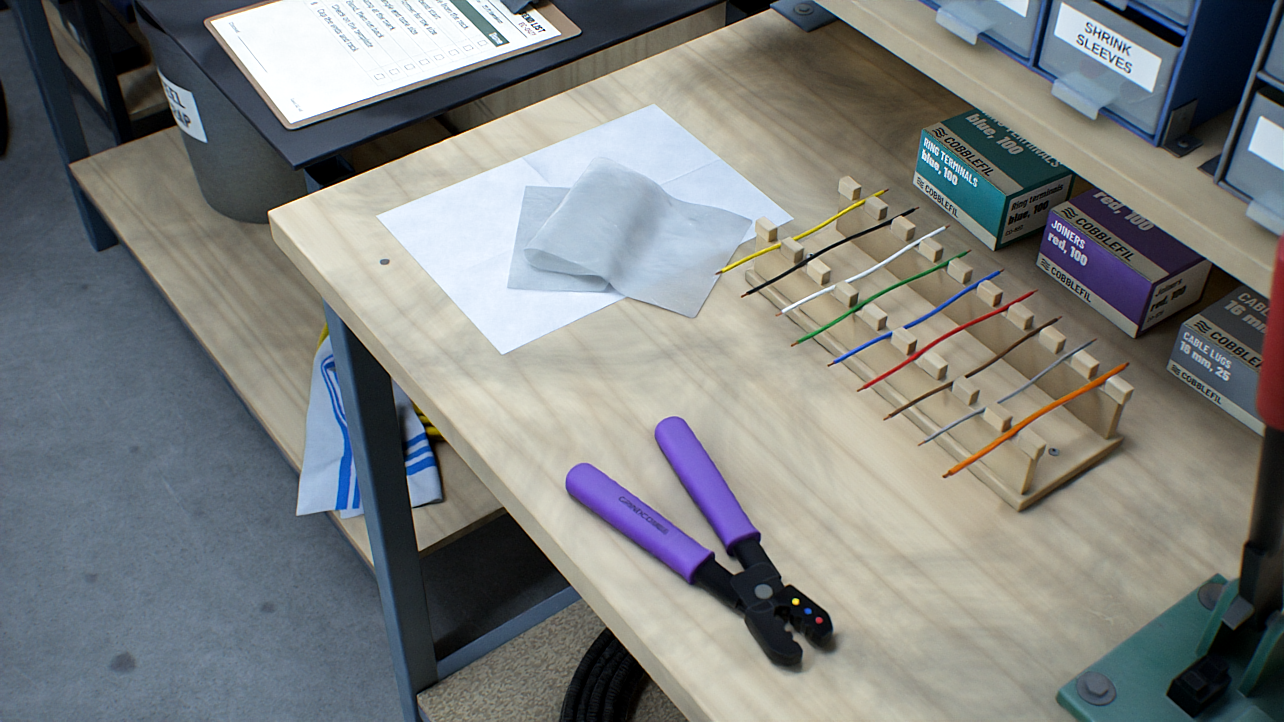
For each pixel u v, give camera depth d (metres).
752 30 1.510
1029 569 1.028
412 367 1.161
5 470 2.295
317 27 1.534
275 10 1.557
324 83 1.463
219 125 2.262
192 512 2.240
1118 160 1.013
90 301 2.570
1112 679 0.951
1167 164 1.010
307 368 2.181
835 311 1.155
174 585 2.143
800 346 1.183
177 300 2.283
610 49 2.068
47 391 2.416
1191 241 0.977
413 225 1.284
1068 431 1.104
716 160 1.354
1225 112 1.054
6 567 2.163
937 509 1.065
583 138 1.376
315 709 2.000
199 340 2.239
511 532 2.219
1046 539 1.046
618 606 1.002
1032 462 1.037
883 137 1.383
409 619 1.698
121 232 2.396
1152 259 1.170
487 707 1.783
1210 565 1.032
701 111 1.409
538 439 1.109
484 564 2.176
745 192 1.322
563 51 1.515
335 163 1.479
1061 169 1.252
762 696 0.953
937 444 1.109
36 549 2.187
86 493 2.264
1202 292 1.215
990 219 1.255
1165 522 1.059
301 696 2.014
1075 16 1.033
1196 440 1.115
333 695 2.016
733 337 1.189
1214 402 1.142
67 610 2.111
